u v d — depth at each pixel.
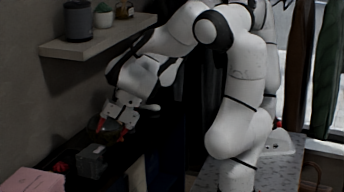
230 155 1.415
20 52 1.680
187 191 3.017
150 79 1.607
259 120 1.478
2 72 1.613
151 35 1.468
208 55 2.543
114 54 2.309
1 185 1.563
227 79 1.391
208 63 2.566
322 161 3.027
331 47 2.096
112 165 1.873
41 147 1.909
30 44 1.722
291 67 2.208
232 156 1.431
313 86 2.209
